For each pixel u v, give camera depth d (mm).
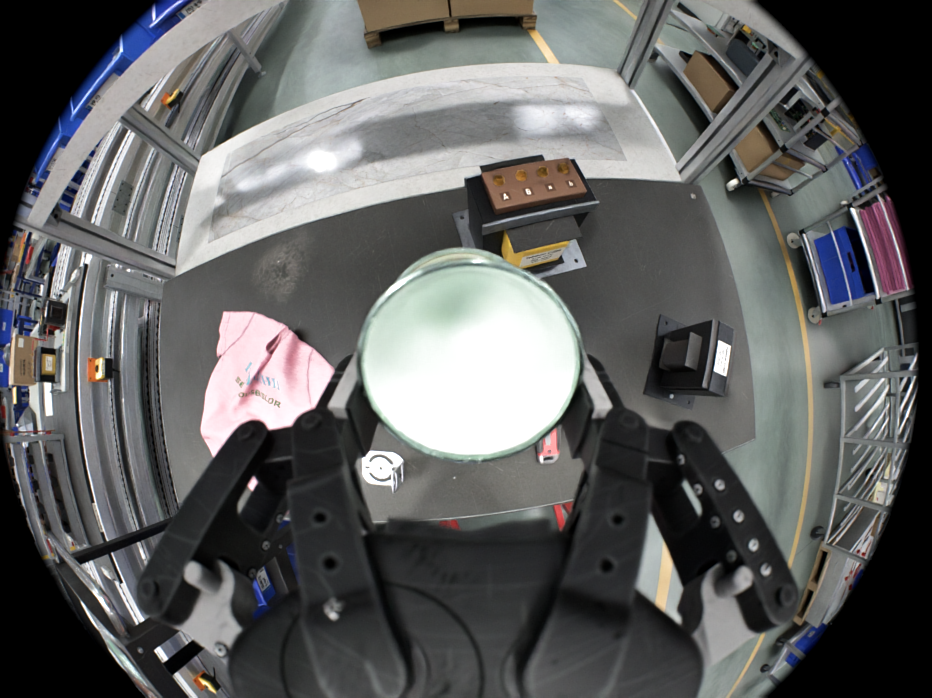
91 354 564
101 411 584
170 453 420
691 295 382
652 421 372
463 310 119
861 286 583
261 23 1205
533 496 375
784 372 1024
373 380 88
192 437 418
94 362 575
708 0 70
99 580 464
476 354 126
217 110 1128
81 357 515
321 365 407
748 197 1115
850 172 980
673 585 981
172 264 445
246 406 405
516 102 429
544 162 272
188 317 439
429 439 97
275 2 92
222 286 437
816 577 754
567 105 423
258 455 63
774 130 626
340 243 425
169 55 86
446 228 415
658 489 67
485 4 1108
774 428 1005
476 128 428
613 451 61
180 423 423
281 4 1337
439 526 51
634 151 408
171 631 190
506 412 106
